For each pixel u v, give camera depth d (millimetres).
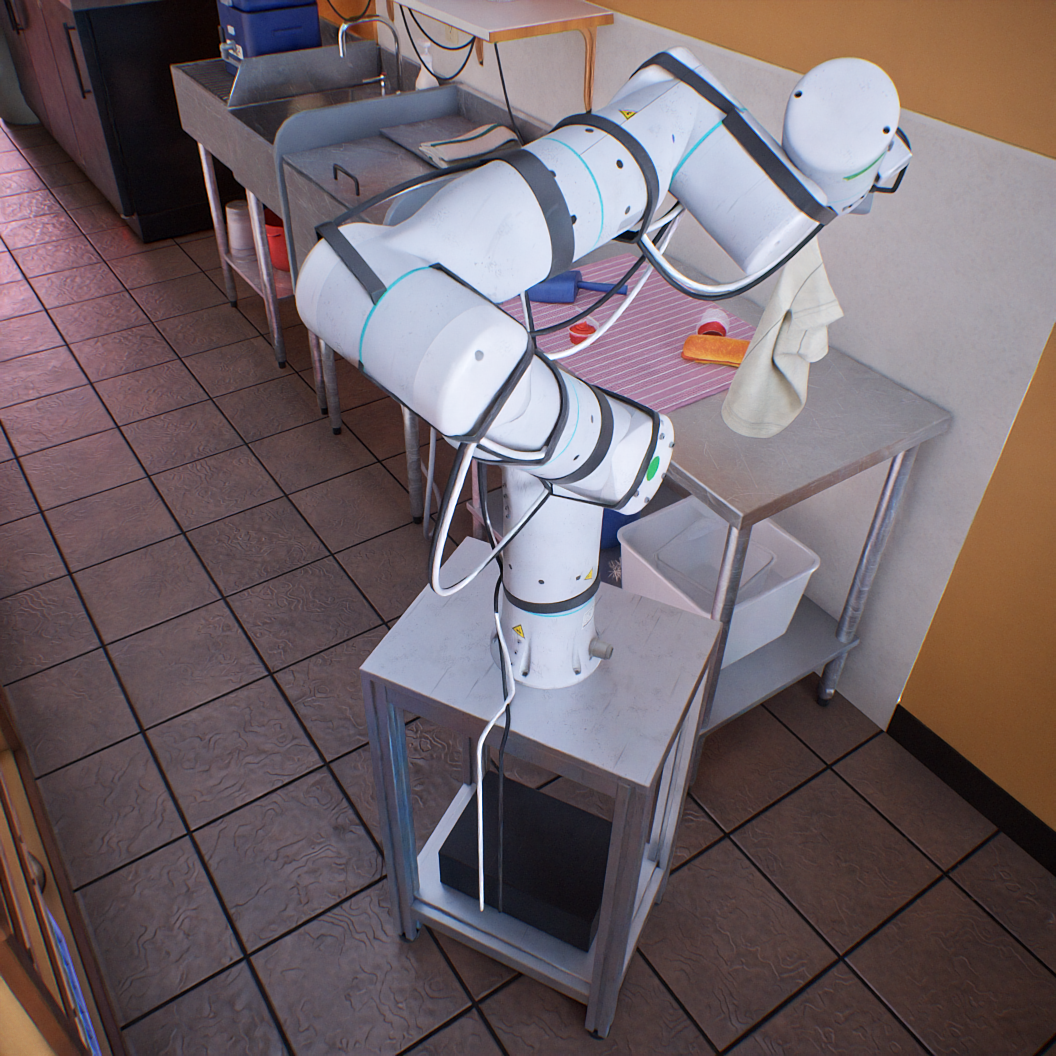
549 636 1260
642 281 965
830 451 1636
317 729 2165
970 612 1869
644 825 1255
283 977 1743
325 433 3044
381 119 2595
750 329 1949
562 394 860
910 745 2130
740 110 897
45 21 3928
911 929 1831
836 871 1920
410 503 2669
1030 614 1756
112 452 2949
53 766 2079
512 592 1243
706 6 1890
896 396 1772
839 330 1892
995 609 1817
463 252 760
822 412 1727
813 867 1926
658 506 2441
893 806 2036
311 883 1882
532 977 1644
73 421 3072
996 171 1518
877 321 1809
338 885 1880
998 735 1918
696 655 1351
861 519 2019
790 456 1623
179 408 3142
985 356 1647
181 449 2967
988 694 1903
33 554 2592
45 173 4671
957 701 1977
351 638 2380
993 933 1827
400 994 1723
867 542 1928
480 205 752
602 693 1296
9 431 3024
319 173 2394
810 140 852
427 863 1755
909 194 1660
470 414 711
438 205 764
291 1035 1667
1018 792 1926
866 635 2128
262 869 1903
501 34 1981
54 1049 1017
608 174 810
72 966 1601
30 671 2281
